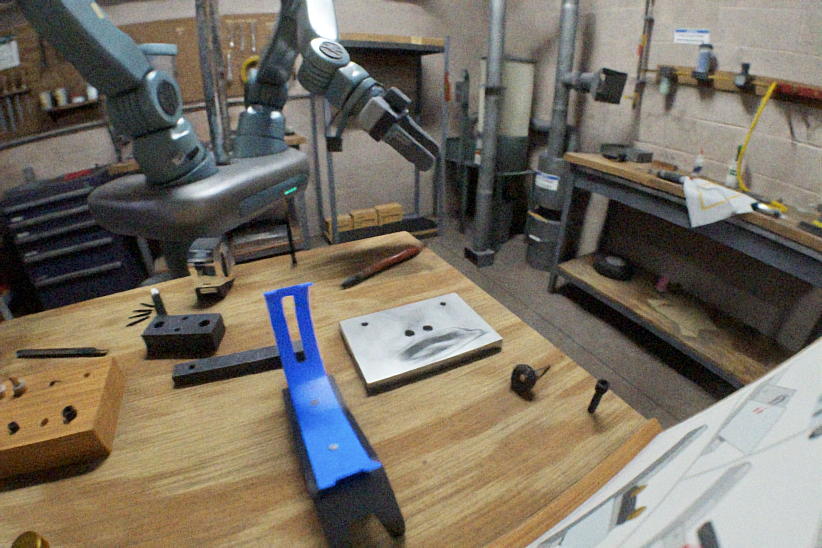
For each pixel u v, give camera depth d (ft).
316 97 7.951
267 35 6.688
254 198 2.269
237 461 0.785
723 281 5.213
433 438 0.886
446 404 0.991
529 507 0.704
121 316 1.291
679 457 0.527
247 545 0.602
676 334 4.655
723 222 3.702
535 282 7.459
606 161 5.312
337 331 1.284
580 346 5.571
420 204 10.815
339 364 1.130
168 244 2.755
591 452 0.824
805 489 0.191
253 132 2.647
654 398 4.459
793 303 4.125
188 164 1.933
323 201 9.262
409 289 1.556
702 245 5.467
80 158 5.822
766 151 4.095
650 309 5.265
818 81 3.103
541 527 0.622
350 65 1.580
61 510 0.562
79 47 1.134
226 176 2.135
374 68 8.278
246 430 0.873
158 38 5.612
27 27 4.093
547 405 0.978
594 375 4.959
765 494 0.235
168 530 0.596
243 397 0.977
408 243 1.992
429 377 1.088
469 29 8.915
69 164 5.728
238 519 0.651
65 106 4.960
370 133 1.619
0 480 0.566
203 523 0.628
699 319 4.952
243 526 0.638
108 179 5.598
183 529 0.606
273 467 0.782
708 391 4.460
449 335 1.209
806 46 3.081
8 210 4.340
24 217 4.611
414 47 6.971
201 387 0.995
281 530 0.643
